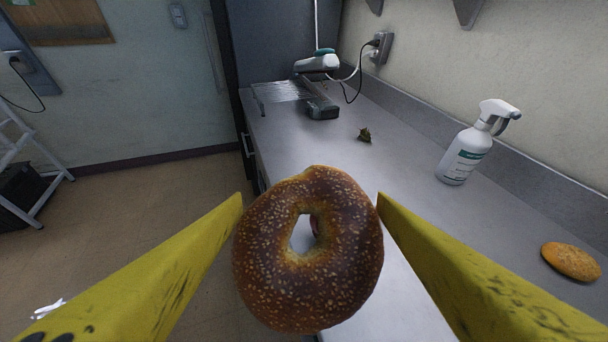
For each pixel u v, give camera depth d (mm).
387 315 335
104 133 1726
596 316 338
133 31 1392
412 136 756
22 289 1172
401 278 379
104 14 1301
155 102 1700
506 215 490
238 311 1103
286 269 118
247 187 1801
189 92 1733
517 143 525
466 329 63
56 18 1241
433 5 653
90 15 1276
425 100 746
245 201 1681
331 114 826
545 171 477
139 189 1768
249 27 970
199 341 1007
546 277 383
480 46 558
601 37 380
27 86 1398
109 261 1298
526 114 498
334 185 136
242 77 1098
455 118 650
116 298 57
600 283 376
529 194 512
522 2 467
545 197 485
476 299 59
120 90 1575
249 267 116
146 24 1390
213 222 104
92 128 1676
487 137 476
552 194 473
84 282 1203
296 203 134
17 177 1454
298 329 111
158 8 1360
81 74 1446
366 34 967
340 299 111
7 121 1387
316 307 110
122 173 1919
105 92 1553
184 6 1393
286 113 887
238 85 1128
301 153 669
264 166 619
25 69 1286
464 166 518
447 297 71
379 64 881
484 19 538
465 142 492
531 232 456
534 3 450
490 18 526
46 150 1623
